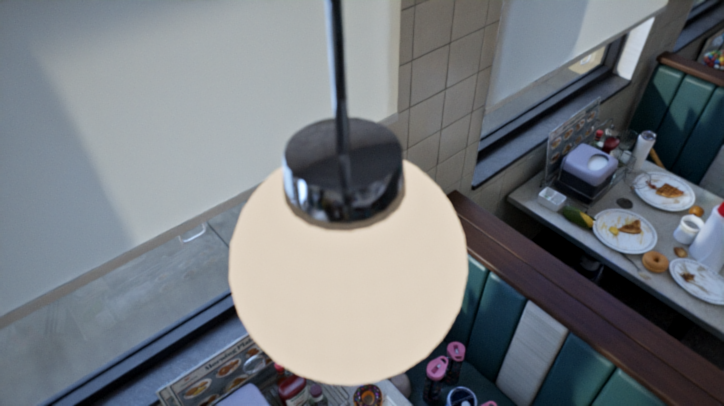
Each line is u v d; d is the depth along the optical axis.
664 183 2.367
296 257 0.439
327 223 0.433
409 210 0.461
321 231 0.439
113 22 0.833
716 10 3.227
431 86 1.540
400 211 0.456
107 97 0.892
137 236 1.092
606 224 2.185
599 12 1.965
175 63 0.941
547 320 1.591
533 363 1.734
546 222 2.229
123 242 1.076
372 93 1.345
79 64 0.833
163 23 0.887
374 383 1.695
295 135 0.463
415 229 0.455
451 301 0.486
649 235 2.130
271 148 1.212
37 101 0.821
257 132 1.157
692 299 1.920
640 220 2.177
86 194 0.963
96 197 0.980
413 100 1.518
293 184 0.429
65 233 0.977
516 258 1.683
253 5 0.982
